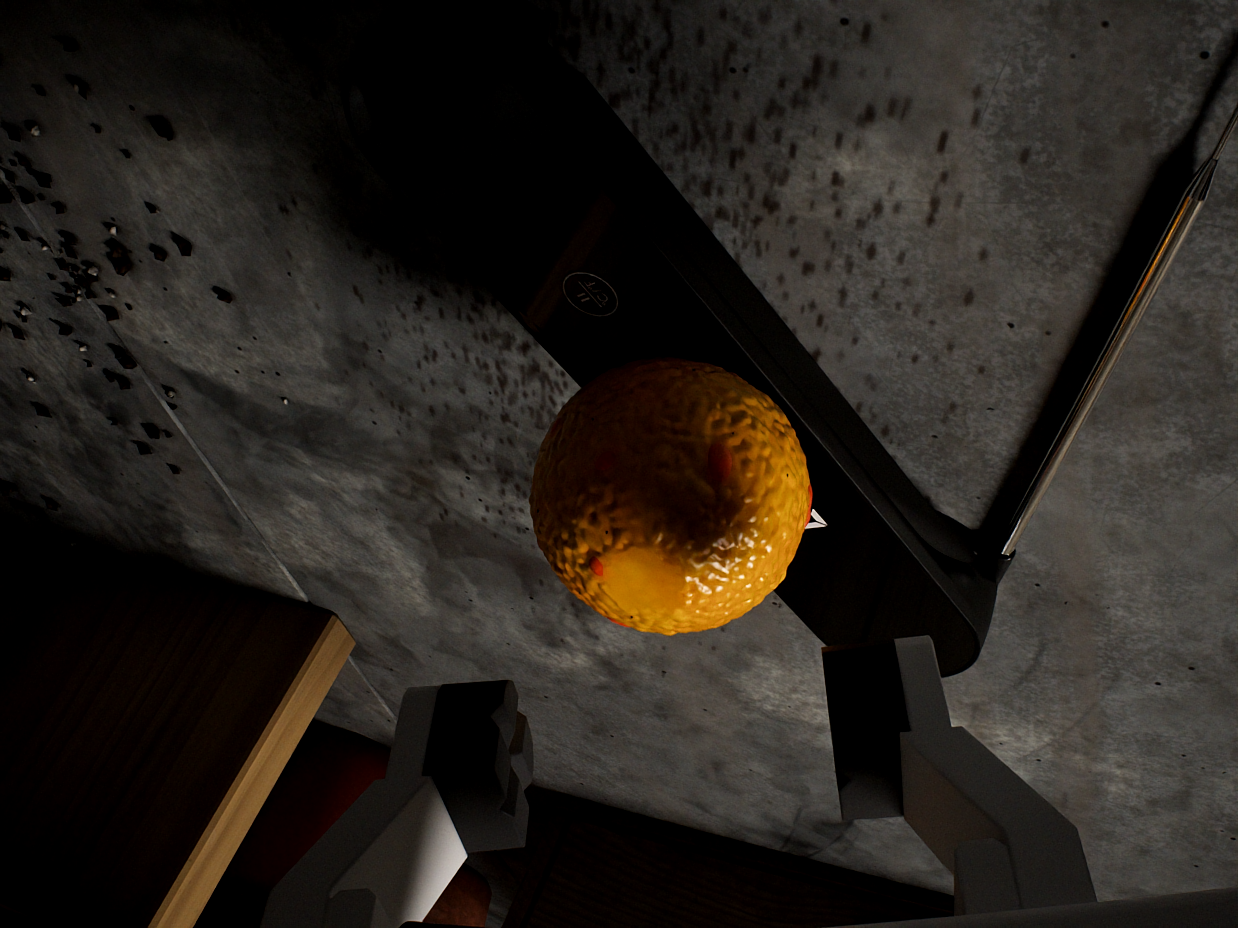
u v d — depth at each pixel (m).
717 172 0.200
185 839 0.354
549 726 0.408
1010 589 0.257
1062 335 0.199
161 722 0.386
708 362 0.207
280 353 0.292
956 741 0.145
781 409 0.210
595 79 0.195
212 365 0.308
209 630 0.407
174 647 0.406
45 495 0.421
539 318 0.215
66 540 0.447
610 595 0.189
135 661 0.405
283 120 0.229
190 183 0.254
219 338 0.297
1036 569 0.249
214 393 0.319
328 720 0.492
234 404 0.319
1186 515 0.220
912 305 0.207
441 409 0.284
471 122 0.185
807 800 0.378
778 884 0.412
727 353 0.204
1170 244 0.173
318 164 0.235
